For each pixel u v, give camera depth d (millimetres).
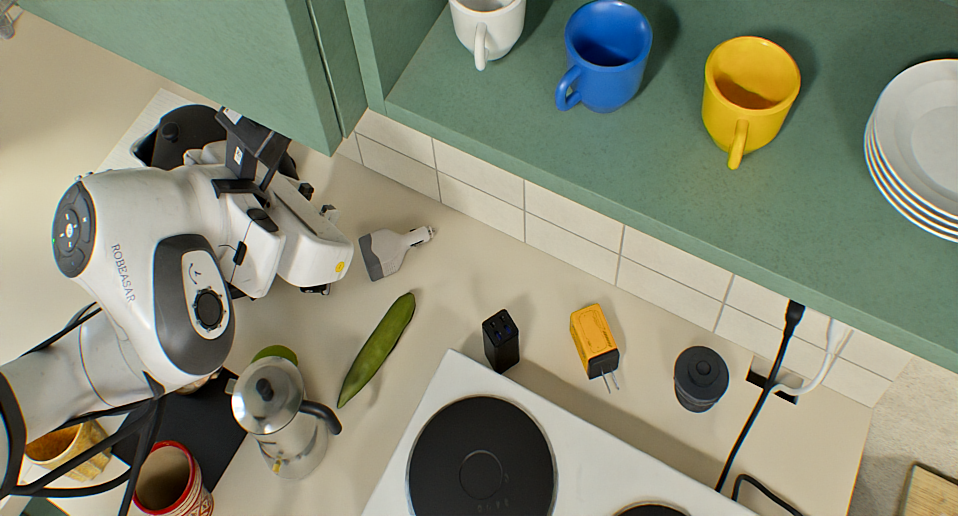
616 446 985
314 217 867
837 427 1053
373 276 1198
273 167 802
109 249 664
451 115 603
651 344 1128
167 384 714
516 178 1111
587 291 1175
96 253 660
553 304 1169
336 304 1195
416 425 1017
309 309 1195
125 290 675
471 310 1174
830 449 1040
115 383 723
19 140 1396
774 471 1032
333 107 592
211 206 753
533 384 1113
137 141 1090
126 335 689
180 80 654
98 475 1097
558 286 1182
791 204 544
